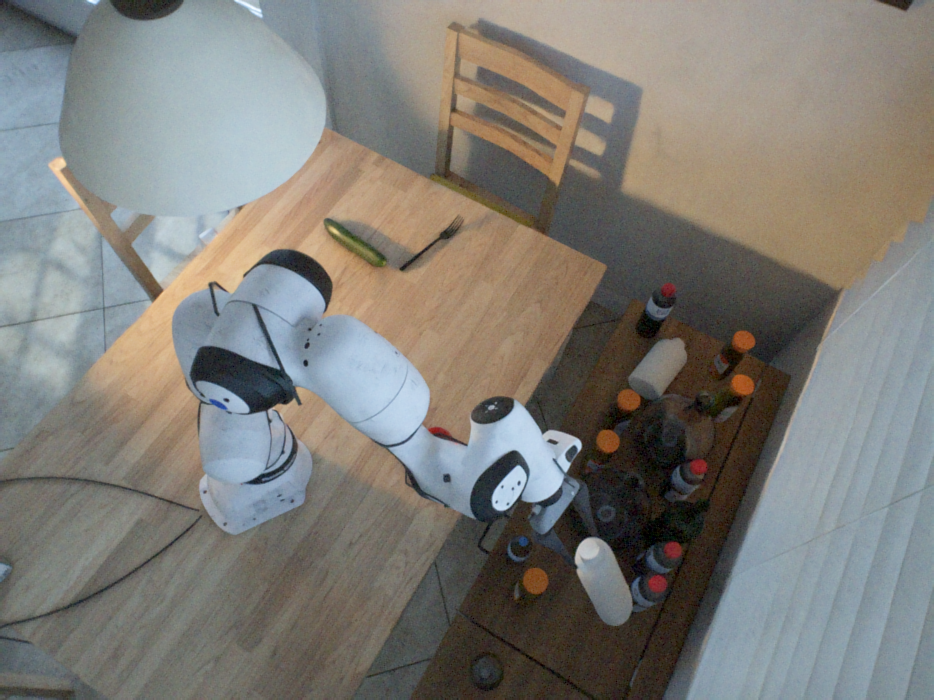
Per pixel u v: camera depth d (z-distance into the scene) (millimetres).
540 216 2097
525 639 1600
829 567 798
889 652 602
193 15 695
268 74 749
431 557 1382
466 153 2310
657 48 1656
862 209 1707
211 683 1266
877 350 997
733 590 1091
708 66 1624
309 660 1290
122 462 1445
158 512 1401
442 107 2011
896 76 1431
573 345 2478
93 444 1460
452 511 1426
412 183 1813
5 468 1430
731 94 1649
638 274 2333
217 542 1379
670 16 1579
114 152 726
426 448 1071
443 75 1926
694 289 2247
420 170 2516
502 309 1650
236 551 1373
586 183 2127
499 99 1899
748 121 1681
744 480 1795
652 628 1624
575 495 1187
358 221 1750
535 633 1607
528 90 1961
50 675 1940
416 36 2024
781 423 1796
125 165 730
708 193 1913
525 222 2074
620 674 1575
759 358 2347
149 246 2595
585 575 1215
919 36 1354
